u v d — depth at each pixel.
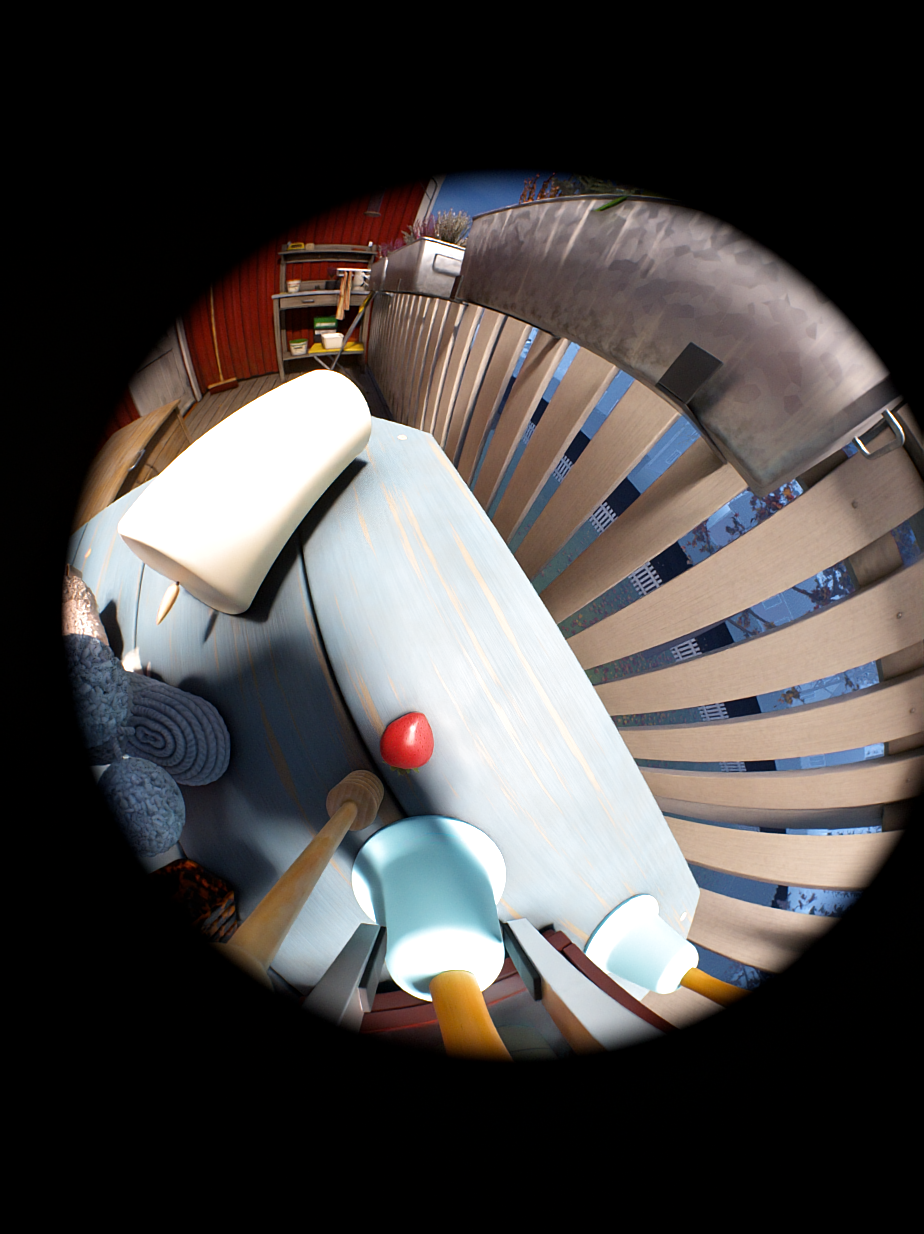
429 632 0.127
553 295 0.111
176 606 0.062
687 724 0.380
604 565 0.431
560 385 0.335
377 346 1.126
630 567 0.387
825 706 0.155
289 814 0.061
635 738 0.494
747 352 0.051
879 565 0.083
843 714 0.130
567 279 0.091
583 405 0.324
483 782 0.105
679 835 0.324
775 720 0.223
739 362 0.059
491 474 0.612
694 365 0.070
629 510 0.348
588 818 0.114
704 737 0.340
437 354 0.604
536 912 0.077
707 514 0.251
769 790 0.226
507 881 0.083
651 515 0.321
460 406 0.603
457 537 0.160
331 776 0.079
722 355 0.064
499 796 0.104
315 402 0.076
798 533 0.159
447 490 0.176
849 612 0.122
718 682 0.303
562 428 0.380
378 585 0.125
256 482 0.059
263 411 0.055
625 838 0.114
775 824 0.215
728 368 0.067
